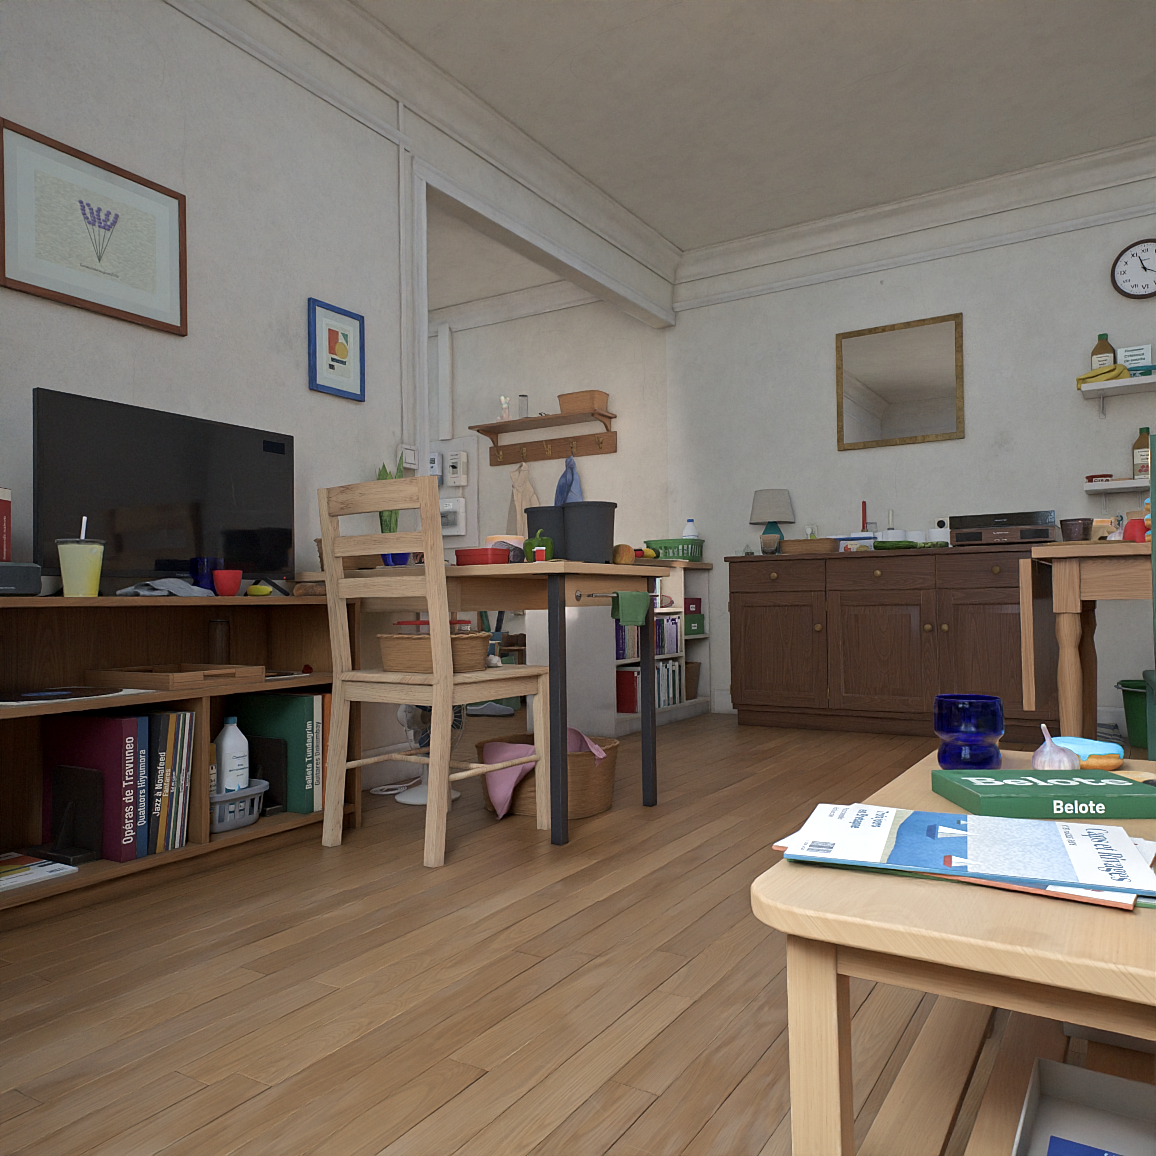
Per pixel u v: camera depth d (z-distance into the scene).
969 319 4.546
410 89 3.432
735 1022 1.388
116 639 2.413
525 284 5.727
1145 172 4.161
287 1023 1.410
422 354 3.486
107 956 1.699
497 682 2.435
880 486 4.754
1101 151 4.156
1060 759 1.152
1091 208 4.285
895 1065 1.261
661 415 5.423
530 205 4.150
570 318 5.769
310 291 3.038
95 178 2.419
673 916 1.852
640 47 3.326
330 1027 1.394
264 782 2.436
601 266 4.684
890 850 0.805
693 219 4.798
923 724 4.219
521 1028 1.378
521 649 5.871
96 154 2.438
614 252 4.804
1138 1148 0.827
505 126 3.816
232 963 1.649
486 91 3.591
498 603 2.771
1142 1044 1.004
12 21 2.276
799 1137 0.736
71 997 1.526
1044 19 3.229
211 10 2.754
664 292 5.298
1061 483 4.324
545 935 1.756
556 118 3.793
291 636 2.765
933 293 4.636
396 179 3.406
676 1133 1.106
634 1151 1.071
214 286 2.727
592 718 4.342
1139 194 4.189
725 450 5.207
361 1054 1.309
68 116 2.380
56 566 2.137
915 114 3.818
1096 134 4.026
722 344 5.227
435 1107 1.169
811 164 4.225
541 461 5.868
